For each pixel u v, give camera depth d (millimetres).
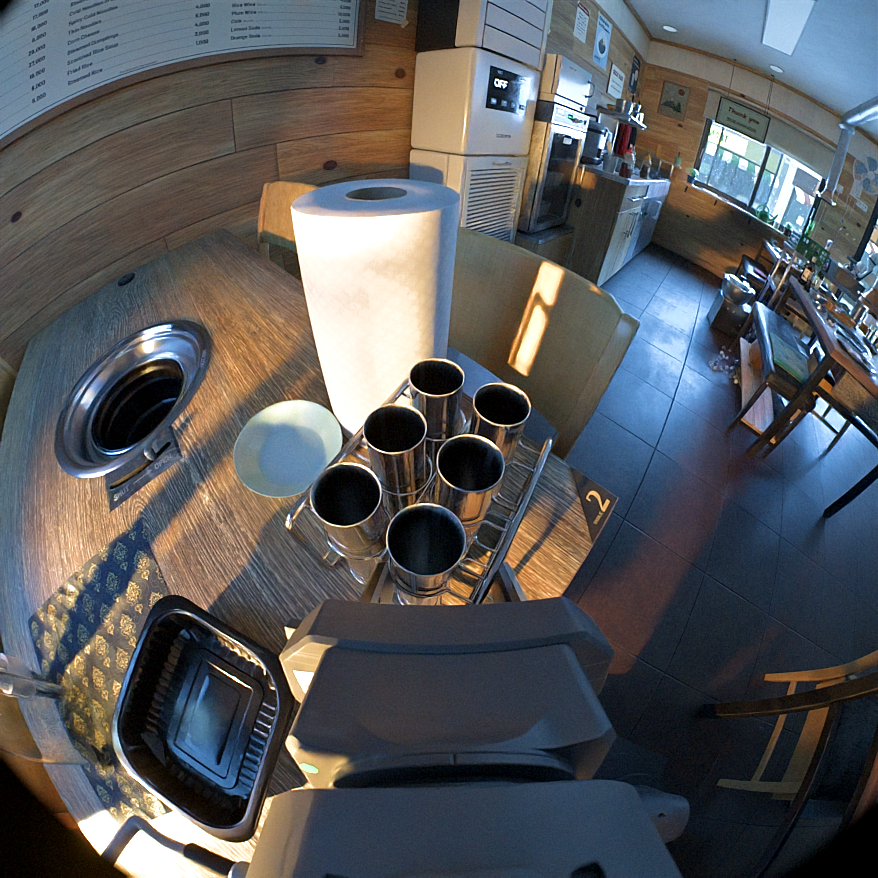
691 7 1021
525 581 250
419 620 95
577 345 395
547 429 1300
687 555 921
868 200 1261
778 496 1080
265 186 752
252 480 274
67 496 205
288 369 402
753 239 2616
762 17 621
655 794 233
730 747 372
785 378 1020
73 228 407
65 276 443
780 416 1051
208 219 763
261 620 197
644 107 2629
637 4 1353
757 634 655
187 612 159
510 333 464
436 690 66
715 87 1926
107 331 430
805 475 1163
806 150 1587
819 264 1309
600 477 1153
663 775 374
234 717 129
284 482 288
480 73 850
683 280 2753
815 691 209
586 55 1564
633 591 843
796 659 524
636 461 1213
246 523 255
